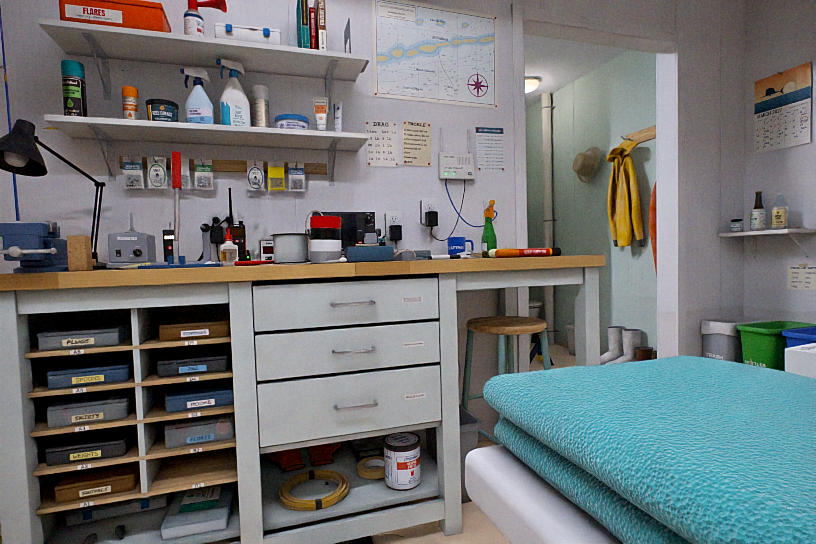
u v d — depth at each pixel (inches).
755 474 7.66
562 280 61.41
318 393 51.29
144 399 47.62
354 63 68.86
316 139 68.05
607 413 10.96
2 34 55.35
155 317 54.02
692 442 9.00
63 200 63.79
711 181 101.95
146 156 66.82
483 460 14.48
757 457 8.19
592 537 10.32
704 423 9.70
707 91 100.64
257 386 49.22
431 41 79.93
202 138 65.68
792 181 95.72
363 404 52.98
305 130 65.40
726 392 11.66
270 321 49.38
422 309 54.87
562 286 170.78
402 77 78.51
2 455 42.21
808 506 6.73
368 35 76.48
